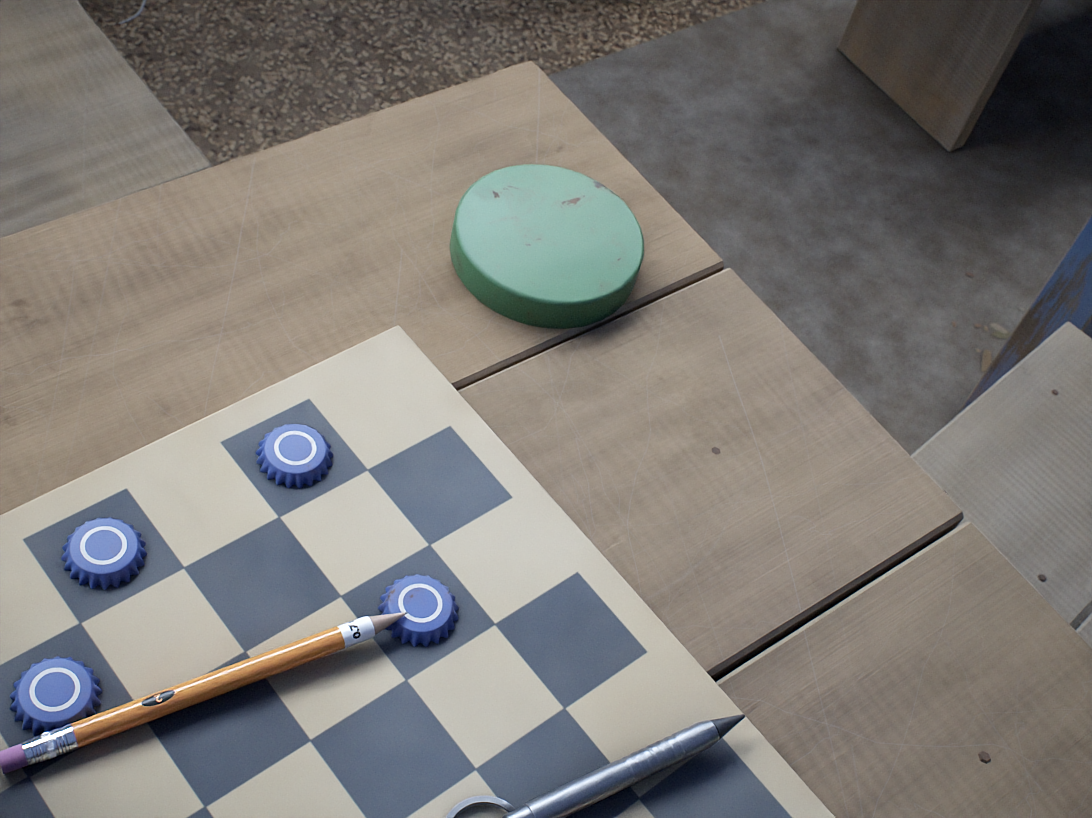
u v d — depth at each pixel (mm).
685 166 1864
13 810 480
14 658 512
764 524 620
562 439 628
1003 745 577
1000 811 559
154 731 505
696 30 2040
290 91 1821
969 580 623
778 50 2046
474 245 664
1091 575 1004
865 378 1697
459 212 675
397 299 659
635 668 554
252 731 511
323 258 666
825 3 2135
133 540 542
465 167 719
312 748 512
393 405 609
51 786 487
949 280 1824
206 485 569
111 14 1847
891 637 599
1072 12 2239
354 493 579
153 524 554
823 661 586
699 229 1798
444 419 609
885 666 590
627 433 637
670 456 633
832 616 600
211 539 555
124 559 536
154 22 1853
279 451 577
